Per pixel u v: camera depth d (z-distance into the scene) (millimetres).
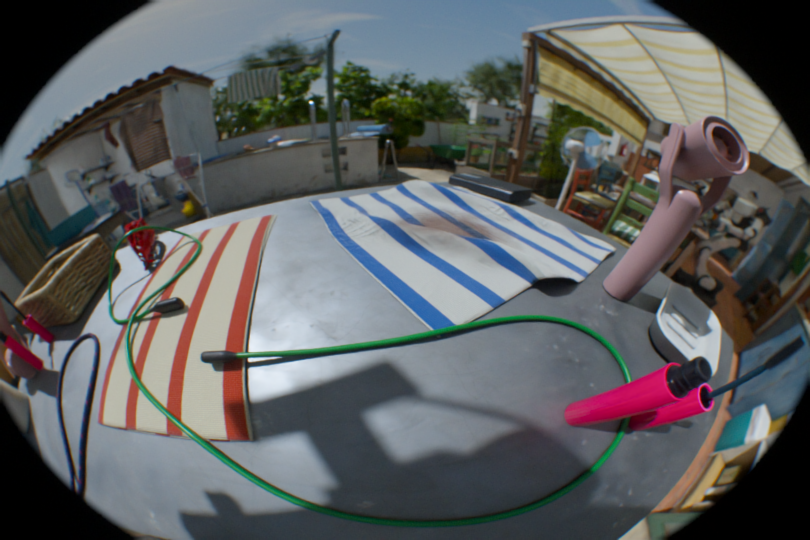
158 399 72
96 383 59
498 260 179
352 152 2520
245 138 2841
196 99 1548
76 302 101
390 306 150
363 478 61
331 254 199
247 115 3914
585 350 115
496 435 79
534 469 59
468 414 90
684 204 74
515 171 1625
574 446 65
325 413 90
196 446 57
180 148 1568
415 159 4457
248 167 2142
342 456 71
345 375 109
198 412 74
